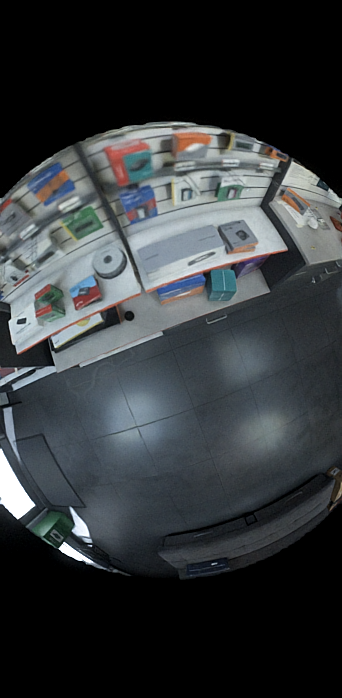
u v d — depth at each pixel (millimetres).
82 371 1625
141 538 1544
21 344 831
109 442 1596
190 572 878
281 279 999
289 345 1557
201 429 1568
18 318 784
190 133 242
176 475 1562
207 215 810
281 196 698
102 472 1590
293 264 810
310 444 1509
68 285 827
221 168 498
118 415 1600
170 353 1598
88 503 1584
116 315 1127
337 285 1544
